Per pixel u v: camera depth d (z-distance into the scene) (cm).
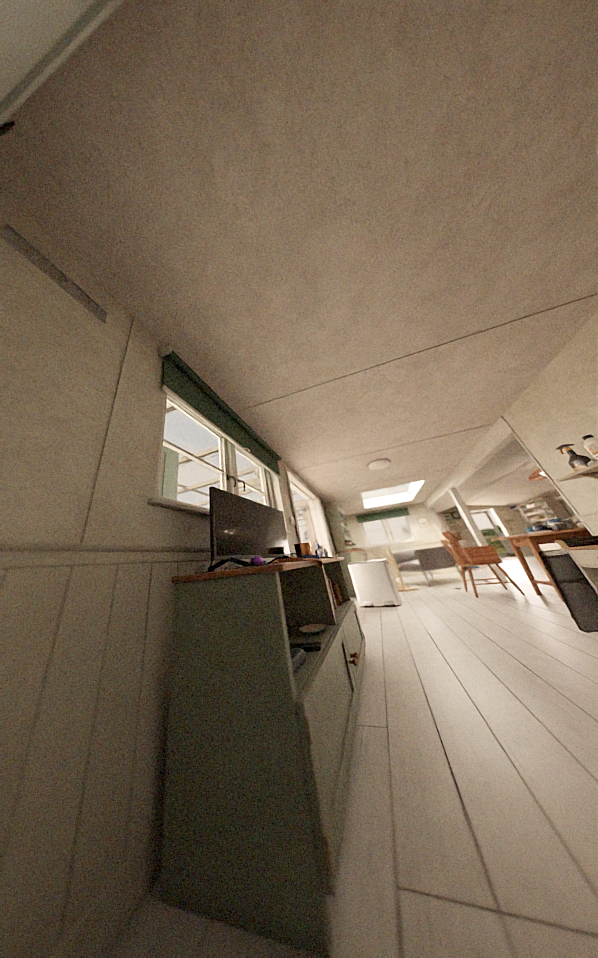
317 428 186.4
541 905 35.8
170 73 48.8
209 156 59.0
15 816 32.8
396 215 73.4
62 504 50.4
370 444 224.4
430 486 407.0
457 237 80.4
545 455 170.8
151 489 73.7
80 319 69.3
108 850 40.1
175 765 48.4
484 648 123.1
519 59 51.6
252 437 173.4
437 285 94.4
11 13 23.6
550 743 63.0
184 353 110.3
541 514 581.4
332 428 188.9
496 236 81.4
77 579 48.0
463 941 33.4
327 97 53.3
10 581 39.4
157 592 63.6
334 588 141.1
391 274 88.8
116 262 76.4
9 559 39.7
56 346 60.1
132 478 68.5
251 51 47.6
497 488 531.0
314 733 45.7
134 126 54.0
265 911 36.8
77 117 52.2
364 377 138.7
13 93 41.1
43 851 34.0
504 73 53.0
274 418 167.2
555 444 159.9
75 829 37.4
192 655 55.9
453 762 60.9
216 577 60.3
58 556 46.0
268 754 44.1
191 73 49.0
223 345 108.7
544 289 101.0
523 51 50.8
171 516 77.8
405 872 41.2
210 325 99.3
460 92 54.6
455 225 77.3
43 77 41.6
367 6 44.9
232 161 60.1
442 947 33.1
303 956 33.7
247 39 46.5
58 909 33.7
